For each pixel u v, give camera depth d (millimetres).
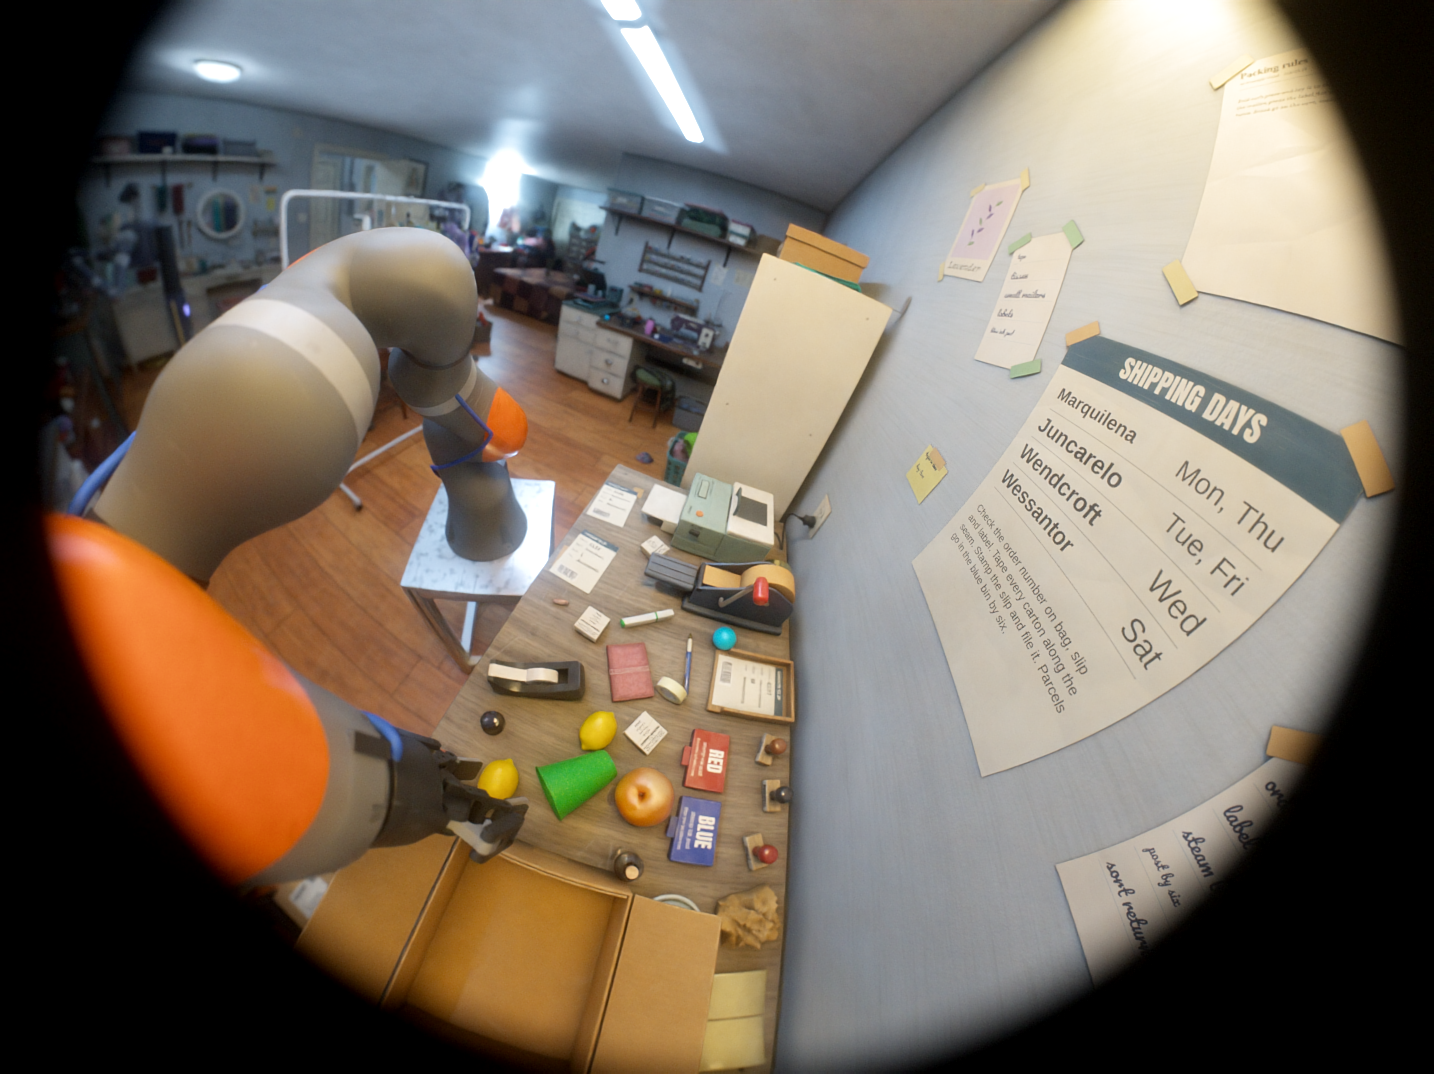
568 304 2778
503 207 4653
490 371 2688
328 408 107
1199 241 87
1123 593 120
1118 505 152
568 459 2106
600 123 1864
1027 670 168
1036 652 170
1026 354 311
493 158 3706
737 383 844
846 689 392
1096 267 211
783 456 914
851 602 507
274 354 76
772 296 741
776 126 1339
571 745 315
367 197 754
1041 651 166
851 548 592
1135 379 159
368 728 67
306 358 95
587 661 450
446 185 3380
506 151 3158
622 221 2875
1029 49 271
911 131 909
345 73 701
